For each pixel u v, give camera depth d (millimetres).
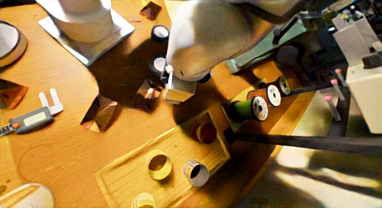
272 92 384
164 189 268
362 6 4623
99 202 219
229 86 449
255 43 146
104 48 299
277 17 103
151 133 302
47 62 254
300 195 221
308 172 258
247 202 265
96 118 243
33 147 203
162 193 263
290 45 529
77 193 210
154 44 380
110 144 260
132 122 293
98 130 246
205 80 199
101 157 246
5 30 223
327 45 1083
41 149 208
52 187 197
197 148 329
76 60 281
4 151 184
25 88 218
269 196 253
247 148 400
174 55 154
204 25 108
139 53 353
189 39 116
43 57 253
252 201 258
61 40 263
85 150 238
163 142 301
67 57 274
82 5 210
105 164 244
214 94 412
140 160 269
